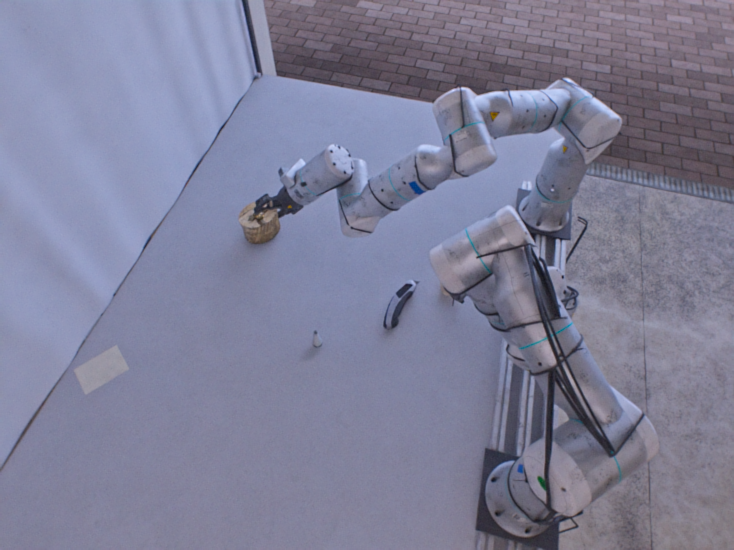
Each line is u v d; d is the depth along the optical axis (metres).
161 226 1.581
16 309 1.107
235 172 1.721
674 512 1.832
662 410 2.049
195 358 1.329
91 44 1.155
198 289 1.451
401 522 1.117
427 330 1.390
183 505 1.127
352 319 1.405
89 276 1.316
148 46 1.360
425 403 1.272
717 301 2.353
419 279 1.486
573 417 0.829
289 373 1.311
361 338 1.372
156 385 1.285
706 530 1.801
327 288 1.462
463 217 1.627
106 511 1.117
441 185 1.706
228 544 1.085
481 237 0.868
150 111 1.423
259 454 1.193
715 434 1.998
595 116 1.224
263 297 1.440
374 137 1.837
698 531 1.798
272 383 1.294
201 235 1.563
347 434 1.224
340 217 1.337
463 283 0.900
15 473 1.159
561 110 1.228
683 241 2.554
